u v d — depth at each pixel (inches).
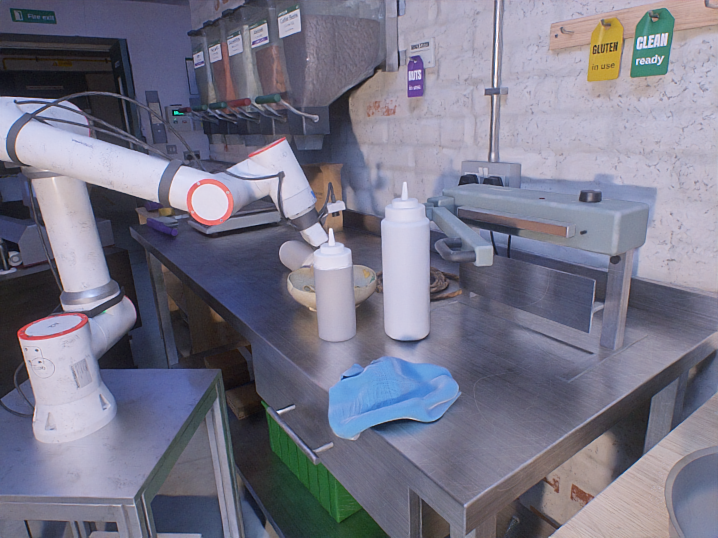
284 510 49.62
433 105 50.73
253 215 68.60
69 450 34.71
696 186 32.20
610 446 41.40
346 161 66.51
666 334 31.96
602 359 28.89
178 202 32.02
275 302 40.77
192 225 70.52
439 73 48.96
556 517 47.99
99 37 157.83
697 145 31.69
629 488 21.34
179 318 116.16
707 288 33.06
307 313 38.15
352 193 66.86
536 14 39.15
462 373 28.37
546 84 39.59
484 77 44.49
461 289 40.65
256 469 55.64
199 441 77.21
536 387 26.60
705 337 31.31
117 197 350.57
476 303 38.17
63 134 31.38
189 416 38.25
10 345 71.81
